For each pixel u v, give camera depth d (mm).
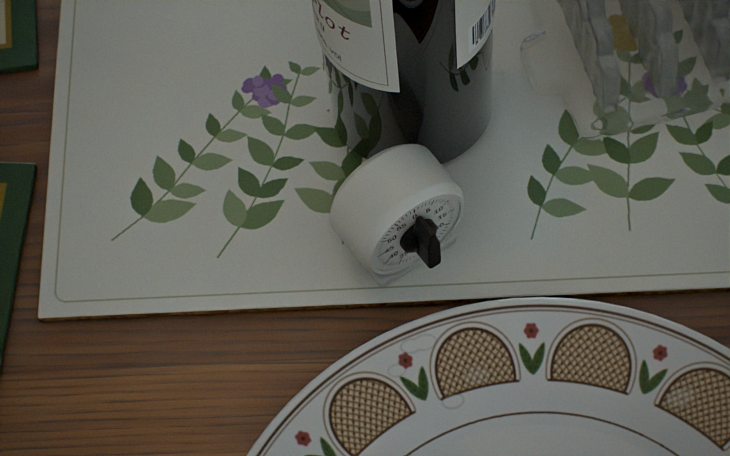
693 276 821
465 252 832
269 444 773
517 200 844
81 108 880
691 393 779
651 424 779
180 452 799
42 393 816
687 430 775
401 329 794
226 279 833
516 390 788
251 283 831
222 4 904
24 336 829
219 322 827
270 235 842
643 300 821
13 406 813
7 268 840
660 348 786
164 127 872
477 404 787
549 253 830
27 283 842
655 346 787
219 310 826
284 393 809
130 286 833
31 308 836
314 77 881
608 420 783
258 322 826
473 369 790
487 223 839
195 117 874
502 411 787
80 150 869
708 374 780
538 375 789
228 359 818
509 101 869
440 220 812
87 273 838
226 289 830
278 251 838
